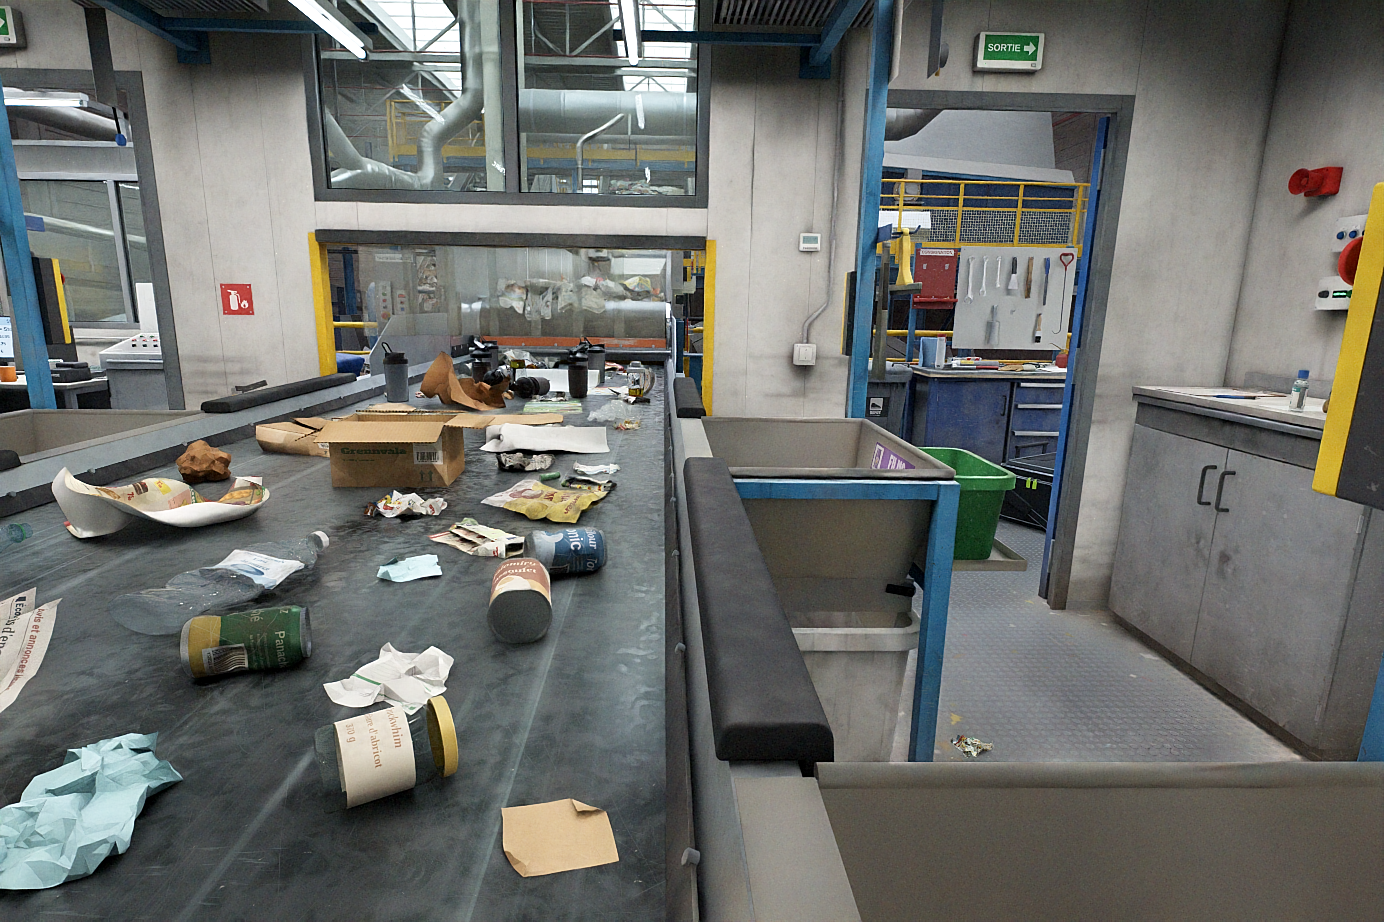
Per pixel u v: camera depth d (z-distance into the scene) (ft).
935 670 4.870
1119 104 9.081
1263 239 9.251
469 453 6.250
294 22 8.040
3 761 2.048
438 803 1.905
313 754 2.101
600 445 6.609
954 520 4.648
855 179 9.206
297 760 2.073
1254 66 9.038
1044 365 16.960
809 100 8.995
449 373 8.630
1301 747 7.175
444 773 1.955
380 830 1.805
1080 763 1.682
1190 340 9.747
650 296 18.589
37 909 1.558
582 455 6.242
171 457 5.729
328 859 1.709
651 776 2.028
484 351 10.158
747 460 6.726
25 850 1.712
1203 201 9.368
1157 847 1.658
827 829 1.483
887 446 5.986
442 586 3.346
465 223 9.203
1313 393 8.463
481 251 15.851
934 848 1.644
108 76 8.255
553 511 4.339
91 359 17.243
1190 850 1.660
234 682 2.486
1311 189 8.319
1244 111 9.147
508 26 8.728
